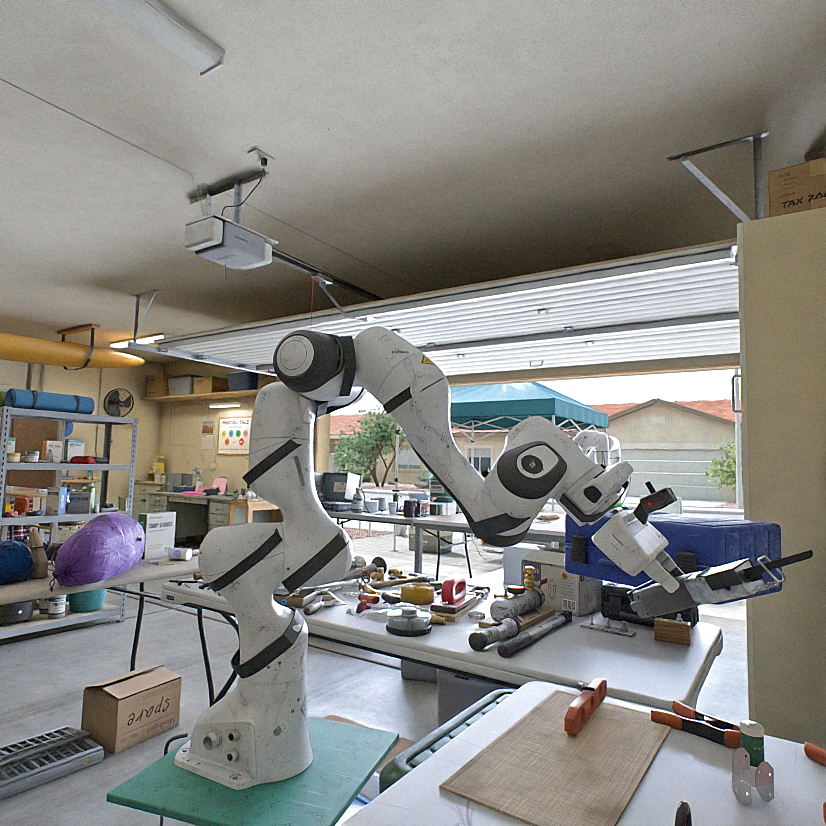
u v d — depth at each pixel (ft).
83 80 7.719
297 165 9.781
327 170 9.921
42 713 8.872
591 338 15.299
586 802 2.641
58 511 12.851
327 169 9.888
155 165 9.903
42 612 13.231
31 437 15.566
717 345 14.810
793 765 3.052
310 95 7.911
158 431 30.094
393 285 16.165
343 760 3.126
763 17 6.359
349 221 11.981
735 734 3.223
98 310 19.747
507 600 5.542
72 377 26.578
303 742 3.058
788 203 6.815
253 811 2.649
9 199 11.365
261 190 10.715
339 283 13.042
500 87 7.642
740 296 6.847
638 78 7.398
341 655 11.921
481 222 11.863
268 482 3.108
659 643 5.167
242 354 18.986
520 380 19.059
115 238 13.239
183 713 9.000
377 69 7.356
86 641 12.400
